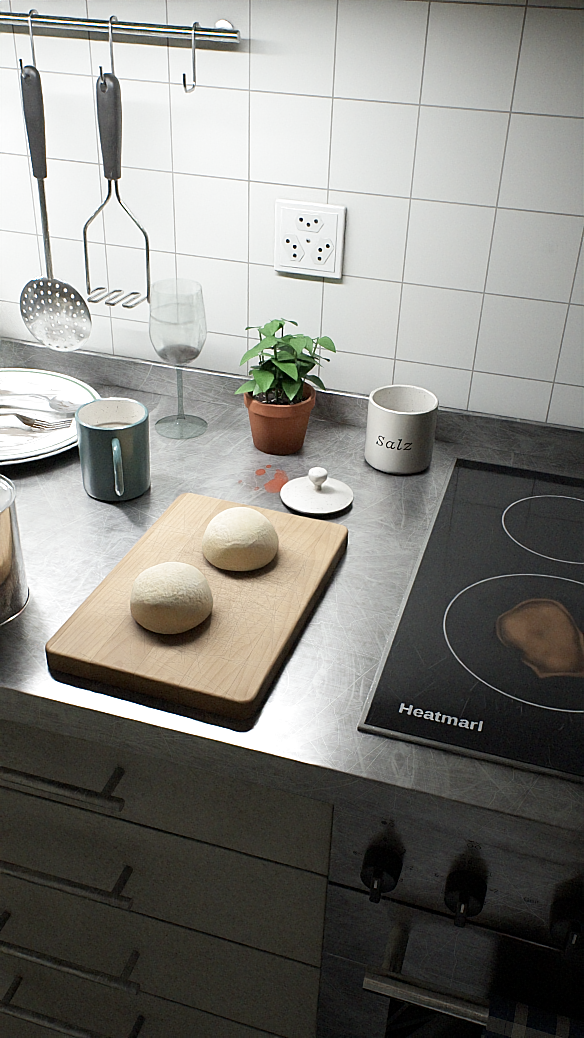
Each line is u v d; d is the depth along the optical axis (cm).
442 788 75.6
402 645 89.6
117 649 85.1
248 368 130.1
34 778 89.1
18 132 122.6
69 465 117.3
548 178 107.0
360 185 113.4
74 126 120.1
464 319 117.9
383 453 116.6
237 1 107.2
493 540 105.4
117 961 108.3
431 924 85.6
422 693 84.1
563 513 110.7
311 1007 101.7
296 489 111.5
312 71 108.6
